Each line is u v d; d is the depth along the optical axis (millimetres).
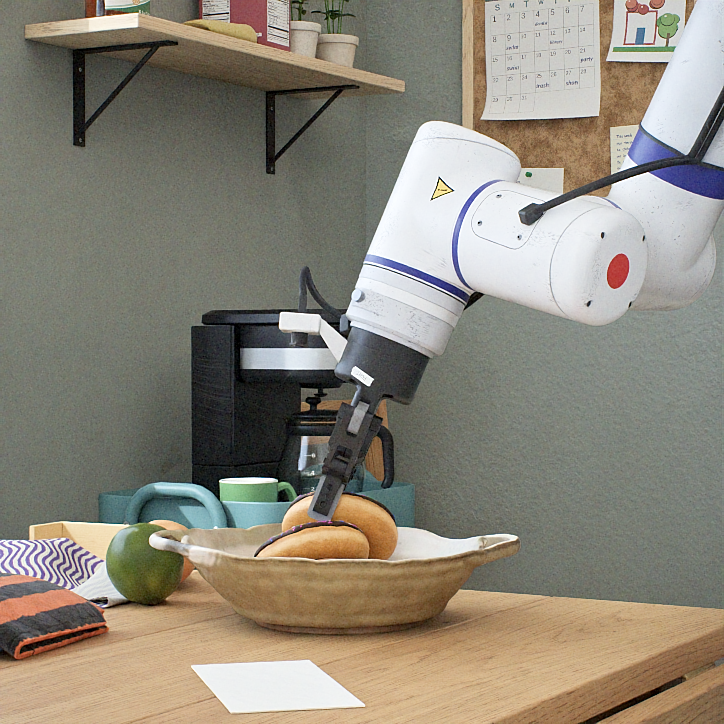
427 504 3387
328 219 3325
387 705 1222
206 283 2990
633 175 1504
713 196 1606
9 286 2572
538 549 3277
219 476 2713
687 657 1486
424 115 3381
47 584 1523
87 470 2725
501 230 1536
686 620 1592
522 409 3289
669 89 1591
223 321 2707
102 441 2756
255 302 3117
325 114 3314
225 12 2908
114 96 2667
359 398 1599
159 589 1675
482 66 3310
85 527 1996
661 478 3160
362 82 3034
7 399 2569
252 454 2742
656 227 1606
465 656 1411
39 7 2626
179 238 2925
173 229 2910
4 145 2562
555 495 3259
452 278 1595
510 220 1534
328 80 3009
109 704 1227
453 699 1242
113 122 2775
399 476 3416
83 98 2706
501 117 3267
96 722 1170
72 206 2692
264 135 3139
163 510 2523
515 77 3277
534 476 3279
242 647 1454
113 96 2667
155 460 2872
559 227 1502
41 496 2634
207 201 2992
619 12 3177
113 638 1499
